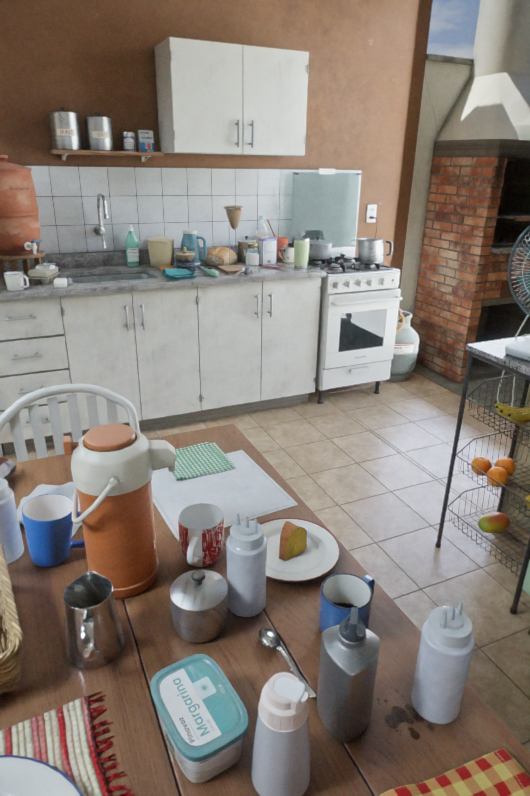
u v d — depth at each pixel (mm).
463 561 2219
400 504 2581
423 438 3205
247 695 781
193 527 1070
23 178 2679
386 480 2774
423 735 732
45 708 757
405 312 4019
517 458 2288
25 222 2737
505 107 3470
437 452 3053
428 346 4262
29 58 2753
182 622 844
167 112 2916
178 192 3281
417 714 759
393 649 860
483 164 3524
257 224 3562
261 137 3069
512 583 2106
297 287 3221
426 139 3855
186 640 862
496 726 745
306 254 3260
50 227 3064
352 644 683
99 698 773
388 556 2241
